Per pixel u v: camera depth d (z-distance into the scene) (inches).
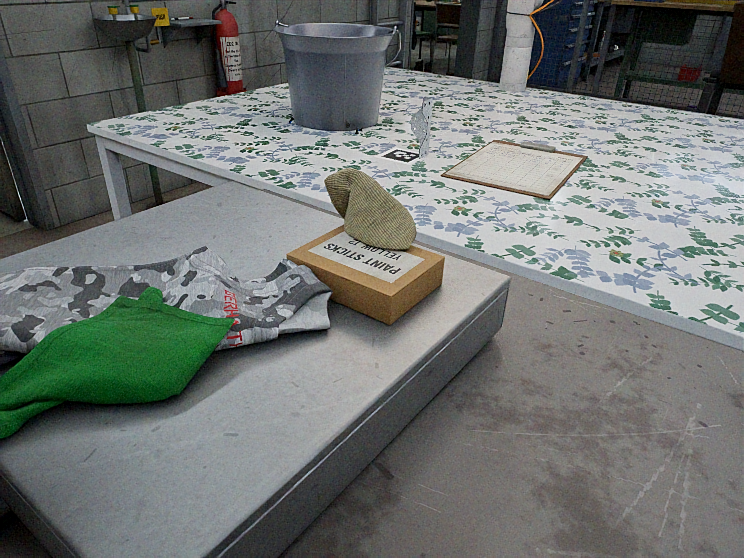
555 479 16.80
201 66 124.65
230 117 59.56
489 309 20.71
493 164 47.19
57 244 22.99
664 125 61.04
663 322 28.53
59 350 15.75
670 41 193.55
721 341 27.17
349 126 55.34
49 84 100.73
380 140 53.41
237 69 125.06
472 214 38.40
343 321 18.63
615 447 17.97
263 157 48.09
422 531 15.16
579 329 23.71
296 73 53.84
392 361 16.85
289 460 13.45
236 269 21.53
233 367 16.42
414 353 17.21
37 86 99.26
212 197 27.81
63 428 14.17
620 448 17.94
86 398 14.60
